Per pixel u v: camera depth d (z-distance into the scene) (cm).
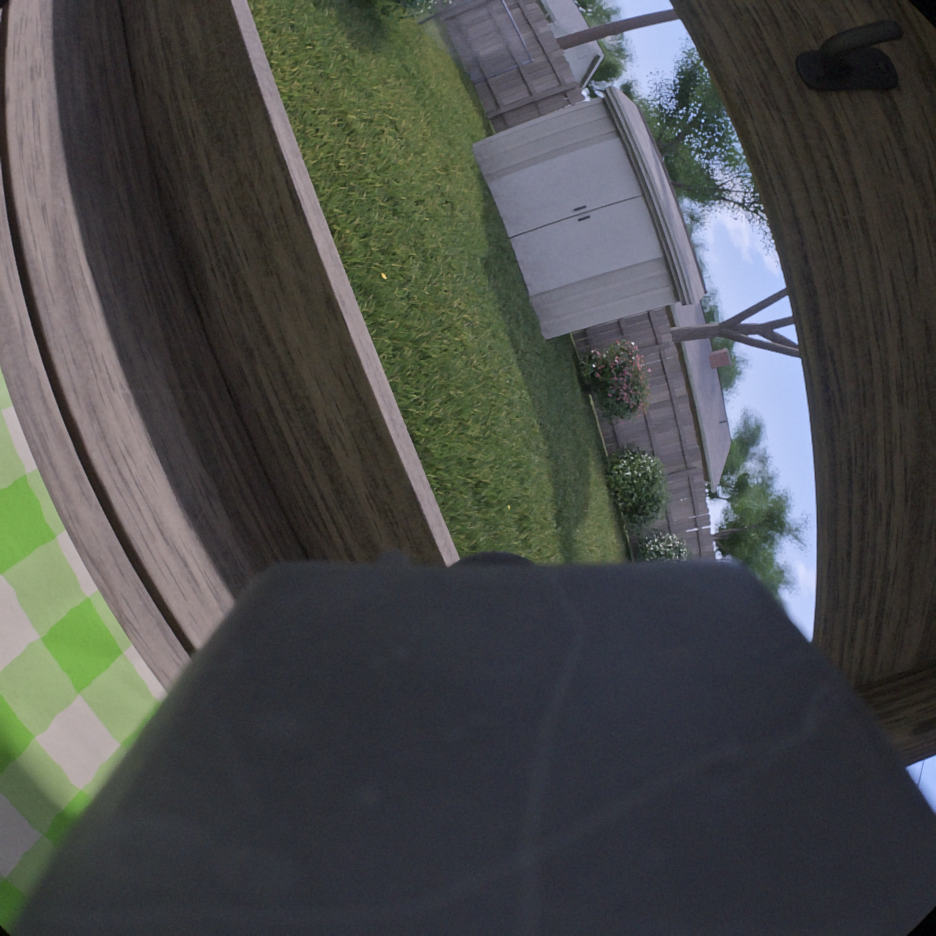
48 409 15.4
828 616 20.0
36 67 12.4
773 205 14.6
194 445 22.8
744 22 11.2
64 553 15.0
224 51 17.6
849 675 20.7
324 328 22.7
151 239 21.4
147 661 17.3
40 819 9.8
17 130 12.5
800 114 12.2
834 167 12.7
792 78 11.6
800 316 16.2
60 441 15.8
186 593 20.4
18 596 12.6
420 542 25.9
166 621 19.8
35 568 13.6
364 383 23.2
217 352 25.3
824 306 15.2
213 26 17.0
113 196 18.9
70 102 15.2
